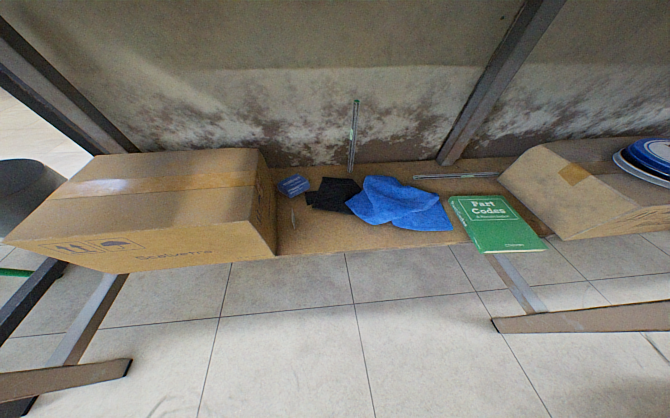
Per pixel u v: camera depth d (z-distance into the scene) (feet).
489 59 1.576
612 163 1.477
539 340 1.700
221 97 1.628
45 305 1.842
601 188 1.341
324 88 1.644
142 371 1.534
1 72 1.431
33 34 1.221
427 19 1.335
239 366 1.561
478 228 1.581
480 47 1.501
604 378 1.536
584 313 1.119
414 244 1.552
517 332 1.537
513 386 1.499
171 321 1.765
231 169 1.283
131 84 1.492
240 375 1.524
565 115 2.095
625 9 1.389
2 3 1.107
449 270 2.118
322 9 1.247
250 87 1.585
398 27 1.356
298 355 1.612
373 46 1.433
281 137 1.999
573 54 1.602
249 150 1.447
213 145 2.004
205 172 1.259
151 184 1.172
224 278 2.032
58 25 1.199
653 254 2.276
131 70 1.419
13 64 1.162
